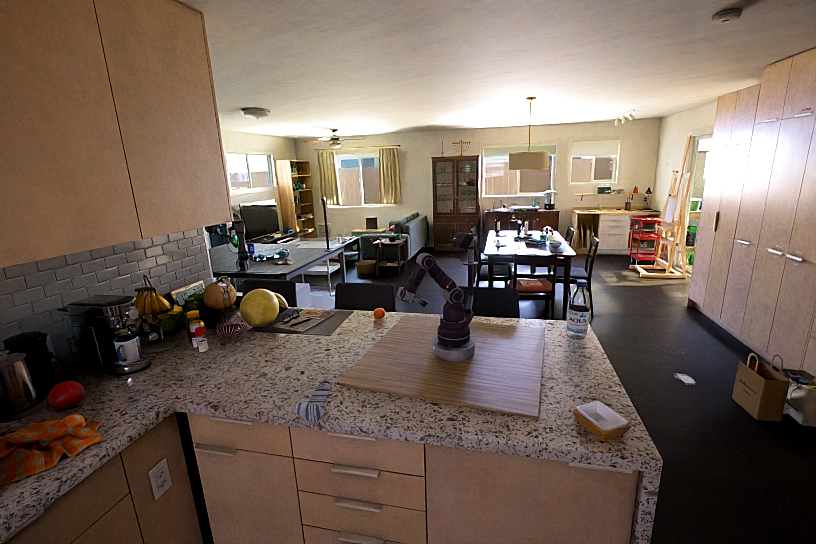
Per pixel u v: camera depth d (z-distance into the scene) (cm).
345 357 163.4
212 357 167.5
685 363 328.4
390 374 146.1
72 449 110.9
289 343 178.8
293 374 150.9
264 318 192.0
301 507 137.5
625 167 732.8
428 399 130.4
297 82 334.4
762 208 327.6
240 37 220.7
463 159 755.8
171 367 159.8
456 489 120.6
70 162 129.7
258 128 651.0
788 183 298.1
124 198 148.6
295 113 504.7
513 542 120.8
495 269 467.1
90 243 136.7
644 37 245.3
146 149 157.3
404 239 646.6
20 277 143.4
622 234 711.8
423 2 183.2
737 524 181.6
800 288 283.6
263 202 729.6
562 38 242.2
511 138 764.9
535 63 299.4
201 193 186.7
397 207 850.2
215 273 342.7
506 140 766.4
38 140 120.5
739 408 266.4
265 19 196.5
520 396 129.2
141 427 123.5
